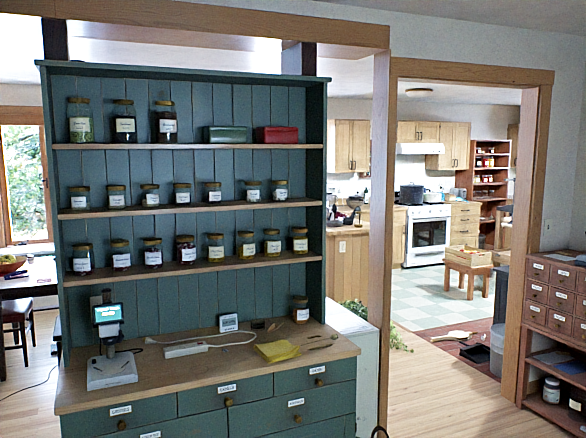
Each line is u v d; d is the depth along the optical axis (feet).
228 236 7.228
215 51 11.233
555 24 8.843
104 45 10.544
